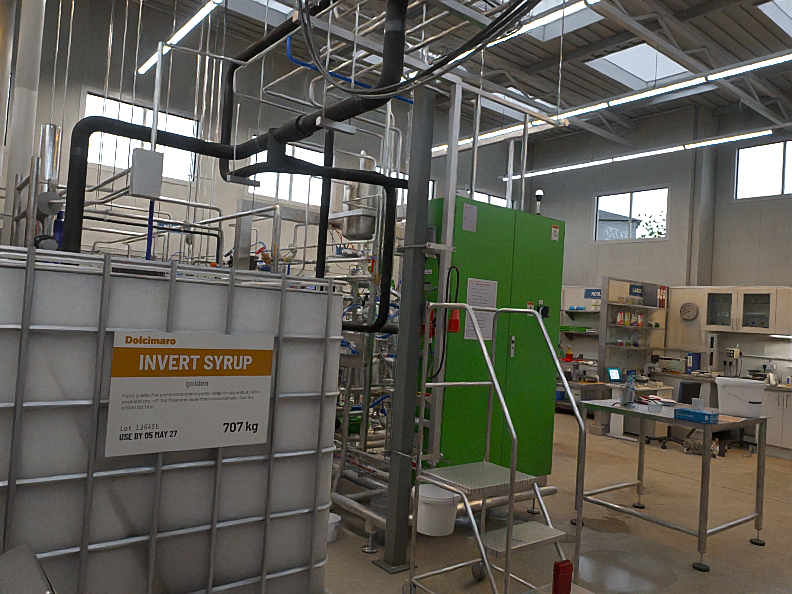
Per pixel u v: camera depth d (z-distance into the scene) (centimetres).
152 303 153.4
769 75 1090.5
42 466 138.8
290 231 1178.6
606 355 864.1
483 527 350.8
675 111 1326.4
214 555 162.1
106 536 147.5
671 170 1324.0
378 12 934.4
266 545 170.8
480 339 291.0
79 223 349.5
